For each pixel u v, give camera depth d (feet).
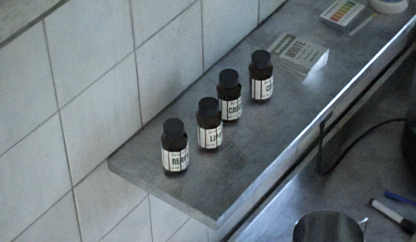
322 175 6.660
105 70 4.283
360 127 7.164
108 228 4.896
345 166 6.879
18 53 3.753
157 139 4.690
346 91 4.965
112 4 4.123
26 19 3.723
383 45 5.177
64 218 4.520
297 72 4.984
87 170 4.508
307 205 6.620
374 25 5.303
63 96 4.108
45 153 4.175
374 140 7.064
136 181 4.534
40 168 4.192
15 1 3.630
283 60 5.023
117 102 4.474
